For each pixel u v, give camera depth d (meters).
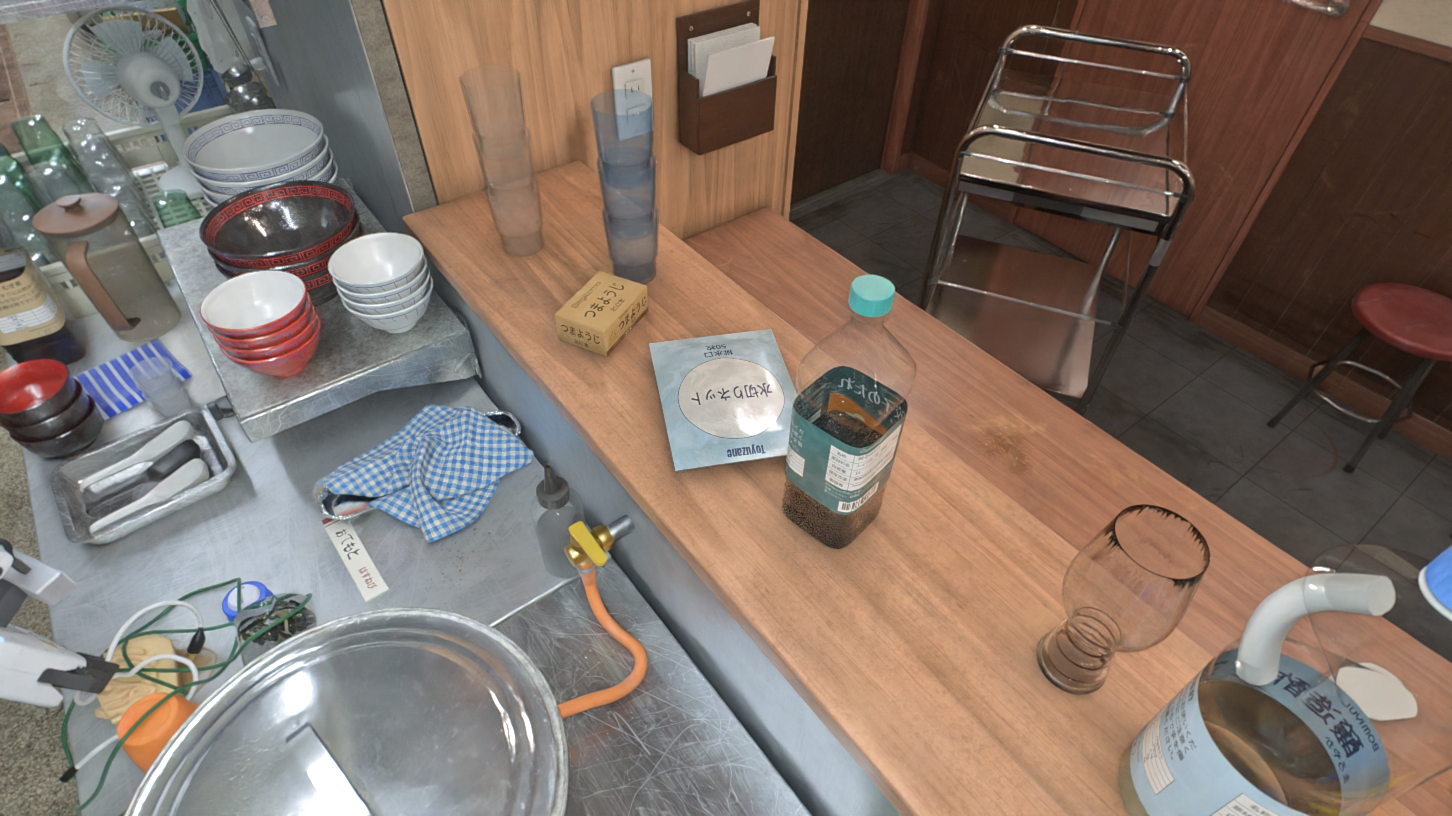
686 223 1.497
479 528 1.040
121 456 1.103
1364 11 1.964
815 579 0.703
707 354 0.879
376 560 1.002
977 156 1.775
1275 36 2.134
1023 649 0.657
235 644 0.891
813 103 2.909
